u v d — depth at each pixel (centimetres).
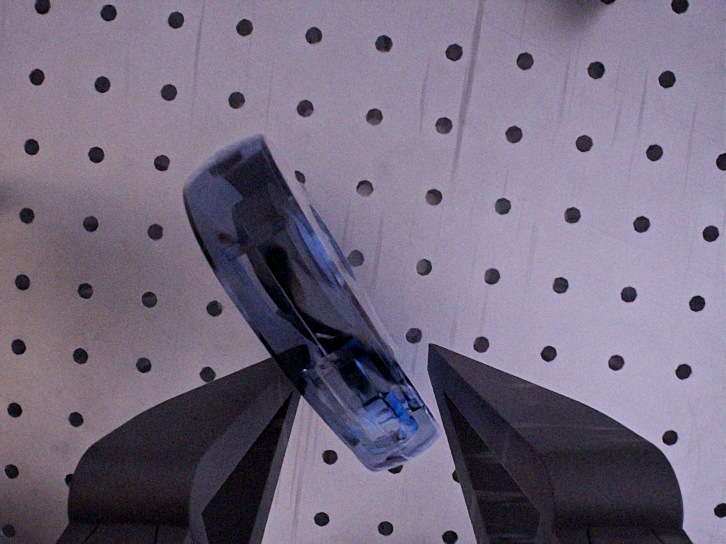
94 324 17.2
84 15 16.2
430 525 17.4
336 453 18.1
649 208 16.1
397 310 16.7
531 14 15.7
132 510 6.7
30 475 17.8
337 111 16.2
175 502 6.7
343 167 16.4
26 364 17.4
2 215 17.0
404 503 17.3
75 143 16.6
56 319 17.2
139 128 16.5
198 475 7.0
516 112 16.0
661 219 16.1
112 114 16.5
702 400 16.6
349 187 16.4
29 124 16.7
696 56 15.6
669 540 6.3
